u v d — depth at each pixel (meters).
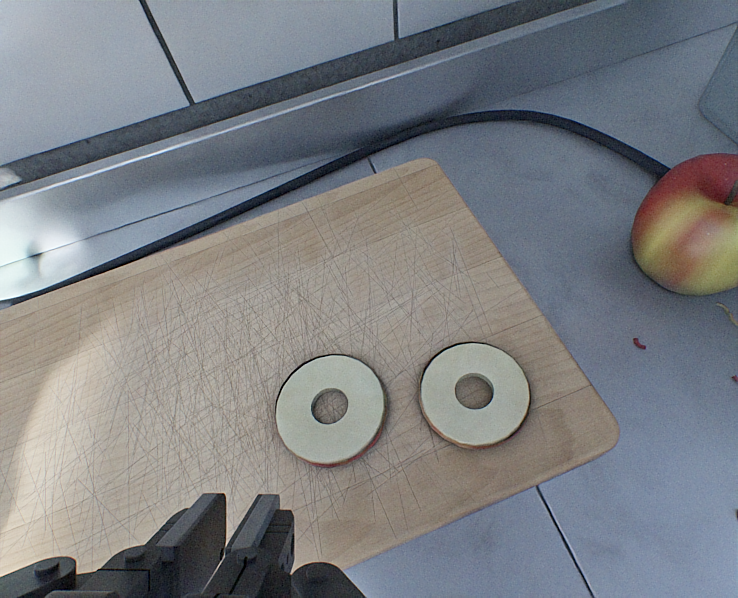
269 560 0.111
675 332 0.246
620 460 0.218
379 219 0.286
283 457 0.218
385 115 0.333
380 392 0.222
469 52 0.314
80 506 0.218
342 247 0.278
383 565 0.207
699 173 0.222
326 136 0.331
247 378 0.241
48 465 0.230
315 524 0.201
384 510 0.201
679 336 0.245
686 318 0.250
